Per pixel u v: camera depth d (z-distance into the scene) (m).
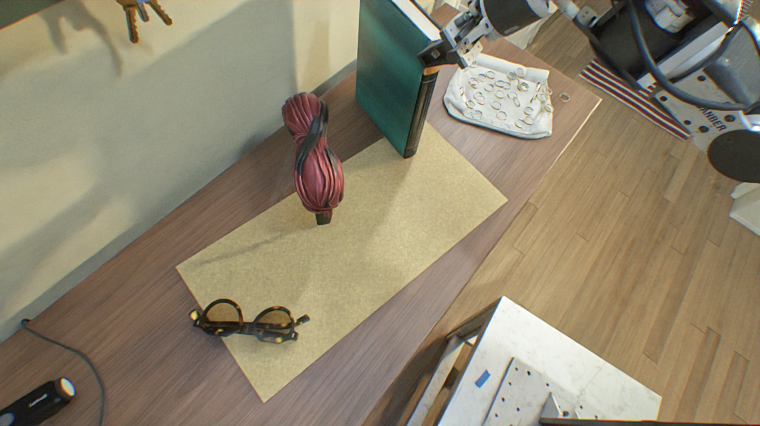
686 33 0.350
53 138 0.400
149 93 0.458
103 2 0.357
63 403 0.434
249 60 0.555
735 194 1.742
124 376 0.474
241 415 0.470
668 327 1.434
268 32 0.550
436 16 0.858
